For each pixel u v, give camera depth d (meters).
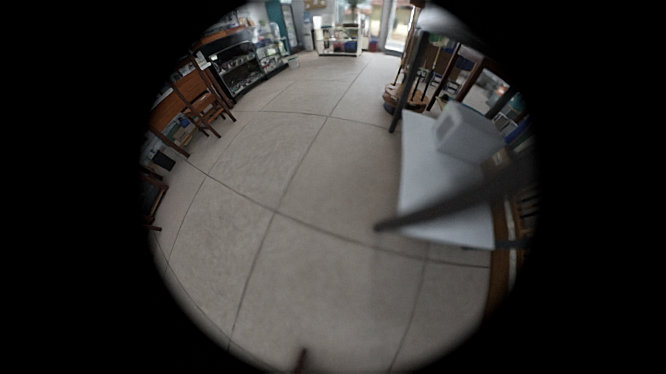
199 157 0.987
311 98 1.297
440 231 0.419
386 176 0.804
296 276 0.552
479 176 0.108
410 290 0.494
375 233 0.648
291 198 0.752
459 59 1.132
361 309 0.469
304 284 0.534
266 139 1.005
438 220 0.193
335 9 2.039
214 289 0.465
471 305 0.380
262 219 0.692
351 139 0.958
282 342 0.367
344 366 0.304
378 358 0.320
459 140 0.481
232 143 1.026
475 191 0.111
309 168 0.846
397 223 0.354
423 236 0.418
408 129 0.685
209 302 0.416
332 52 2.442
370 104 1.203
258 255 0.594
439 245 0.588
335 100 1.250
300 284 0.533
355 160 0.866
